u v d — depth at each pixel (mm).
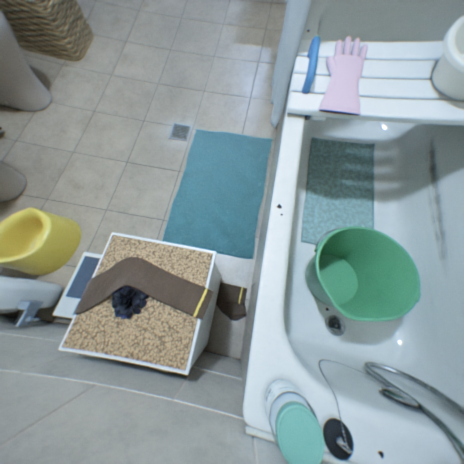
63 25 1487
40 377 514
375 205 1036
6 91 1343
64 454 322
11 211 1232
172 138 1391
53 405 420
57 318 1042
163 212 1219
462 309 704
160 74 1585
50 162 1339
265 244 571
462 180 785
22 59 1286
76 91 1530
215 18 1769
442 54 665
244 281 1080
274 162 1013
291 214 600
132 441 359
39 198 1258
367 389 546
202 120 1444
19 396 438
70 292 1020
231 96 1510
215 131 1404
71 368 576
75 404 430
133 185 1282
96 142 1390
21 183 1256
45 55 1634
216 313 1031
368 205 1033
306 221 1010
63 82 1555
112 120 1449
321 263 941
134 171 1315
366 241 789
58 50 1580
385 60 741
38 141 1391
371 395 516
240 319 1021
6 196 1222
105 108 1483
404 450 434
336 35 1006
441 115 651
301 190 1071
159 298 600
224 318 1023
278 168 648
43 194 1266
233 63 1613
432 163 905
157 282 619
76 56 1601
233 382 680
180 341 571
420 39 998
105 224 1199
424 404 559
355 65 704
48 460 312
